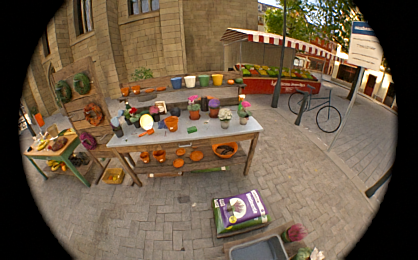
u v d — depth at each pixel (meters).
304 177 1.471
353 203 0.862
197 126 1.266
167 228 1.054
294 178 1.494
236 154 1.695
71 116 1.007
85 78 0.876
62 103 0.949
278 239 0.464
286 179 1.505
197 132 1.173
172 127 1.147
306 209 1.066
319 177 1.406
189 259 0.782
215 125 1.269
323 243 0.653
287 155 1.906
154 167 1.522
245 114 1.170
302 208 1.093
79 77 0.839
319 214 0.956
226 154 1.667
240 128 1.202
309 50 2.987
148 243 0.881
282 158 1.862
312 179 1.409
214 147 1.749
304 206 1.111
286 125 2.738
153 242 0.902
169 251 0.838
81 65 0.827
